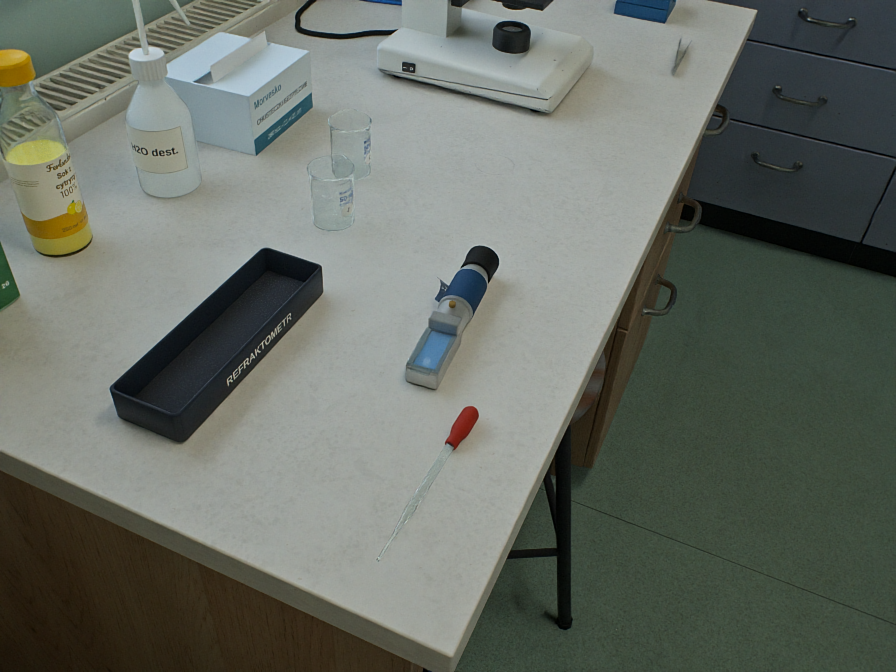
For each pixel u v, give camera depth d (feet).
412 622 1.639
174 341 2.115
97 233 2.561
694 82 3.613
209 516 1.802
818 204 6.561
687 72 3.689
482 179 2.915
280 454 1.941
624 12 4.155
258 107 2.883
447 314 2.206
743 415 5.574
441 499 1.867
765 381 5.835
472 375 2.172
